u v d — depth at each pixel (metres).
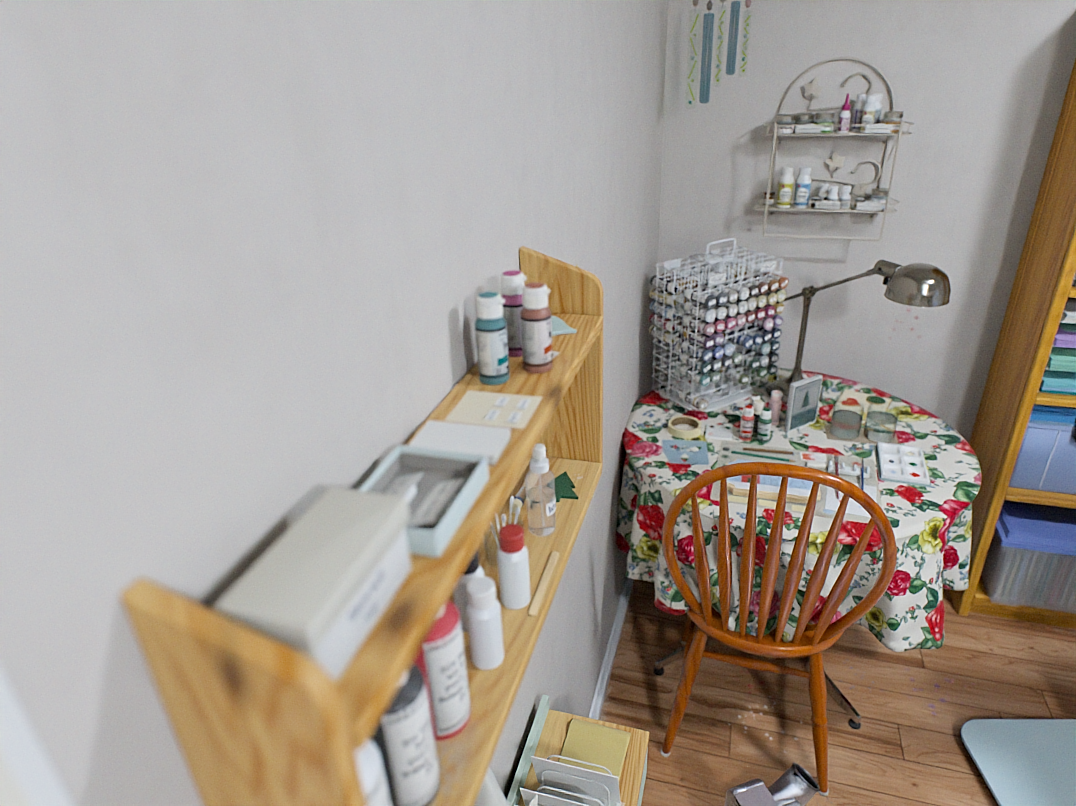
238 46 0.424
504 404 0.745
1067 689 2.097
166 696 0.407
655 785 1.876
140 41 0.357
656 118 2.109
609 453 1.872
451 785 0.622
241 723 0.397
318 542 0.453
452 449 0.650
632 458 1.943
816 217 2.259
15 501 0.318
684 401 2.228
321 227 0.523
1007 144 2.028
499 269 0.906
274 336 0.482
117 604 0.377
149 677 0.404
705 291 1.976
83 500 0.351
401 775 0.574
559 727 1.289
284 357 0.495
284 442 0.505
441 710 0.644
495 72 0.827
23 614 0.326
